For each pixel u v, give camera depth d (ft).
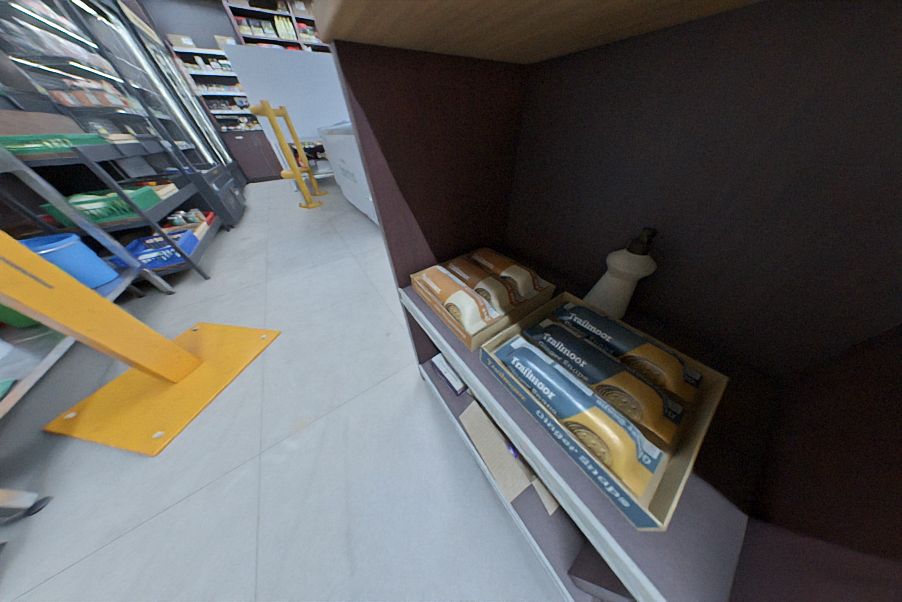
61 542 1.707
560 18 0.740
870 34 0.593
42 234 3.398
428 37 0.841
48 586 1.539
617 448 0.675
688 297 1.136
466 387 2.115
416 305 1.498
